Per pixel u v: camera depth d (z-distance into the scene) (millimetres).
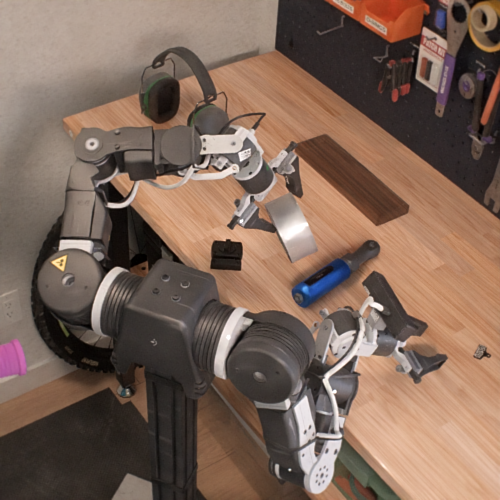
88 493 2396
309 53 2180
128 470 2462
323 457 1335
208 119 1862
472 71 1740
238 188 1863
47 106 2115
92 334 2698
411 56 1868
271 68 2224
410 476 1359
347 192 1842
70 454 2488
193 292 1250
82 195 1355
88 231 1334
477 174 1841
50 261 1308
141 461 2488
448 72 1747
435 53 1773
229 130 1403
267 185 1467
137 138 1379
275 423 1284
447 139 1880
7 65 1978
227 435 2580
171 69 2278
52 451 2491
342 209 1830
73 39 2045
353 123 2063
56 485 2407
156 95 1952
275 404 1256
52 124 2155
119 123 2016
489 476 1362
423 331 1510
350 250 1740
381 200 1846
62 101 2133
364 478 1733
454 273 1706
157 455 1499
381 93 2014
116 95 2222
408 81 1888
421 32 1824
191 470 1543
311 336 1258
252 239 1749
